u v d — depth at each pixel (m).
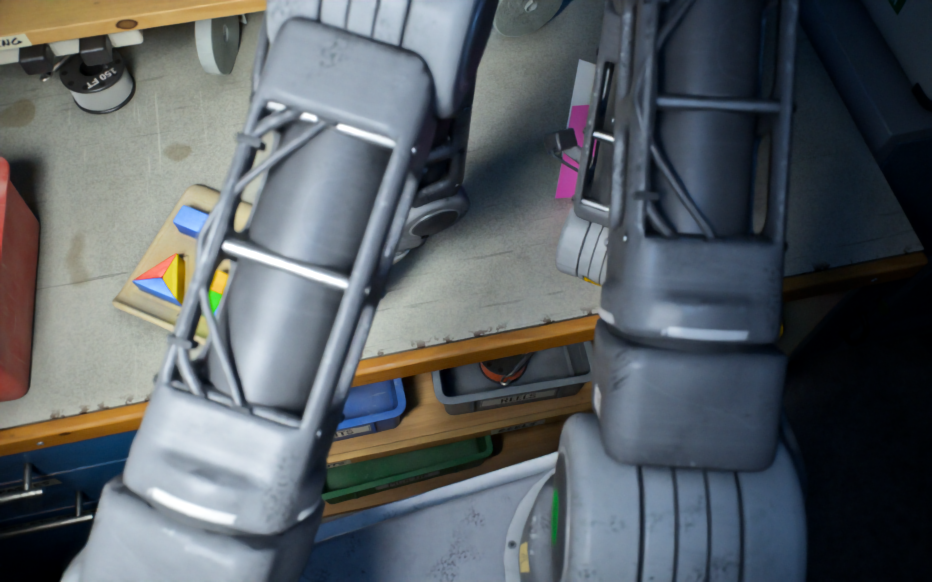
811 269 0.973
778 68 0.400
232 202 0.365
